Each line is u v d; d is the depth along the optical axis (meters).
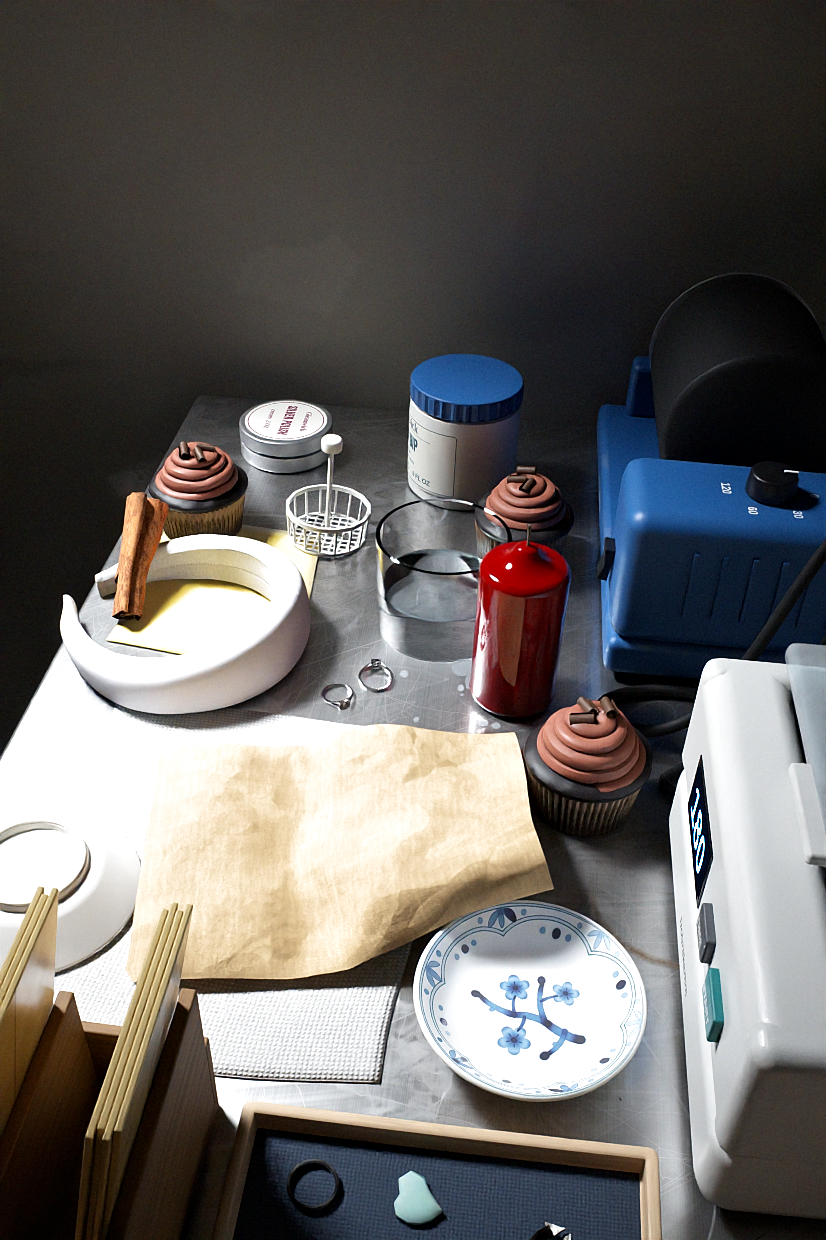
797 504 0.641
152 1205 0.380
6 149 0.862
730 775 0.475
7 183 0.878
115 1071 0.334
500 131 0.815
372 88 0.807
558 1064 0.487
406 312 0.907
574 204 0.841
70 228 0.895
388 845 0.558
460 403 0.785
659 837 0.601
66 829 0.562
